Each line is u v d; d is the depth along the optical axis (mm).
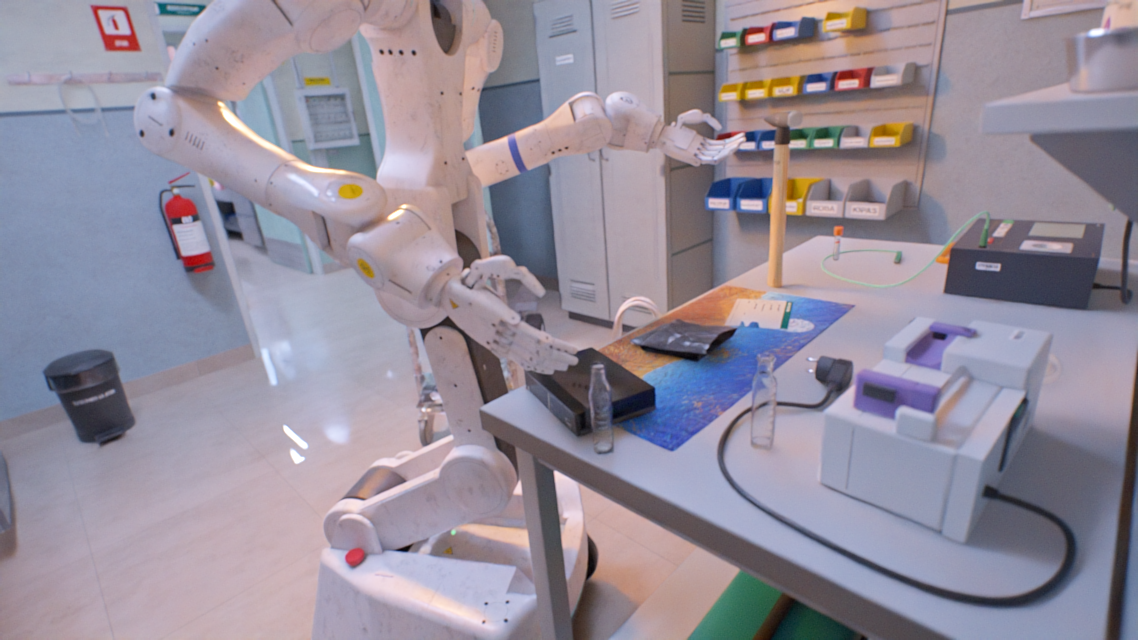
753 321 975
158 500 2115
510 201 4235
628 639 1110
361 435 2434
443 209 911
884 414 518
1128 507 551
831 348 873
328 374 3096
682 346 872
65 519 2056
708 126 2838
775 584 558
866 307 1021
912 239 2405
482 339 677
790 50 2502
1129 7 552
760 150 2738
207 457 2379
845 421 529
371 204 666
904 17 2174
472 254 1046
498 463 1079
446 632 1039
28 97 2529
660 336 918
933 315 958
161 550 1847
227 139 714
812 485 574
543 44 2942
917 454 488
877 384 513
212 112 739
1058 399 681
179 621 1560
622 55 2623
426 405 2222
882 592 445
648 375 841
